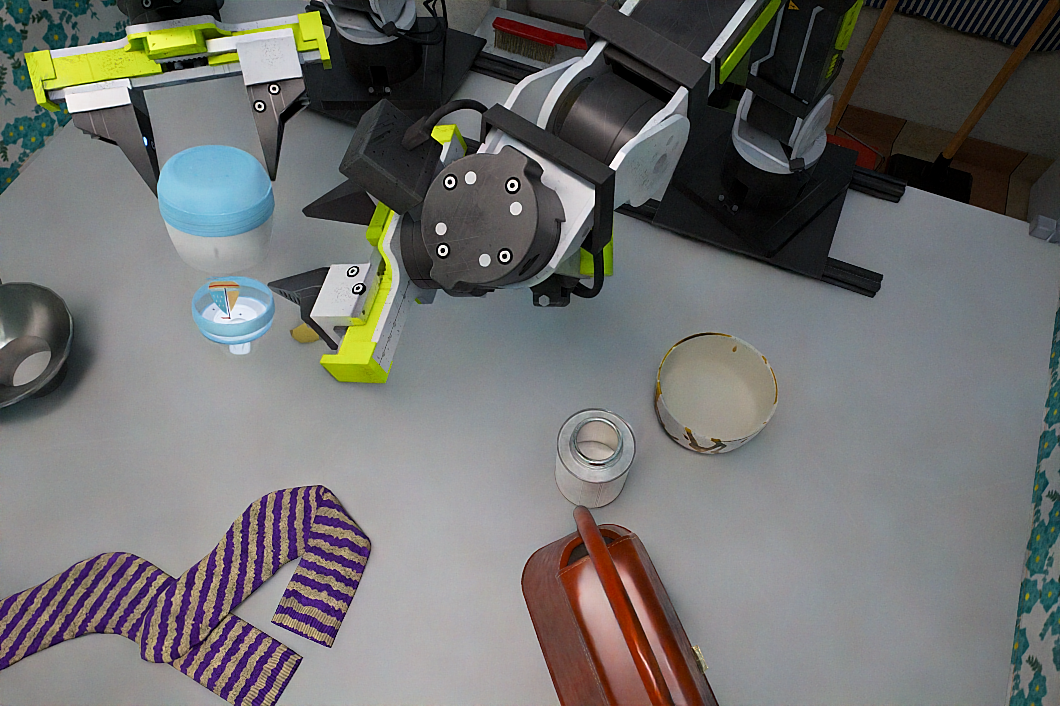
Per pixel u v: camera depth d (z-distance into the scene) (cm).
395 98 89.5
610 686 54.3
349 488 72.2
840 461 73.3
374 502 71.6
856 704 63.6
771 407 68.4
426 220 37.1
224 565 68.1
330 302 43.9
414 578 68.4
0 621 66.0
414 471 72.9
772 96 68.0
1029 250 84.4
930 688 64.1
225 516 71.0
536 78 39.1
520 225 35.3
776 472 72.8
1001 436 74.4
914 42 177.7
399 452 73.8
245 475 72.8
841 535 70.0
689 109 41.2
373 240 44.7
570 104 42.4
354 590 67.5
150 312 81.1
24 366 78.2
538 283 40.0
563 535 70.1
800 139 70.5
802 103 66.0
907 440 74.2
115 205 87.6
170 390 76.9
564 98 41.2
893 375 77.4
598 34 40.8
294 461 73.4
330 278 45.0
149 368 78.0
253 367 78.1
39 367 78.1
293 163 90.3
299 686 64.3
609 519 70.8
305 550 68.1
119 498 71.8
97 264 83.9
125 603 66.6
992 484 72.2
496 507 71.3
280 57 50.3
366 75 89.4
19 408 76.1
